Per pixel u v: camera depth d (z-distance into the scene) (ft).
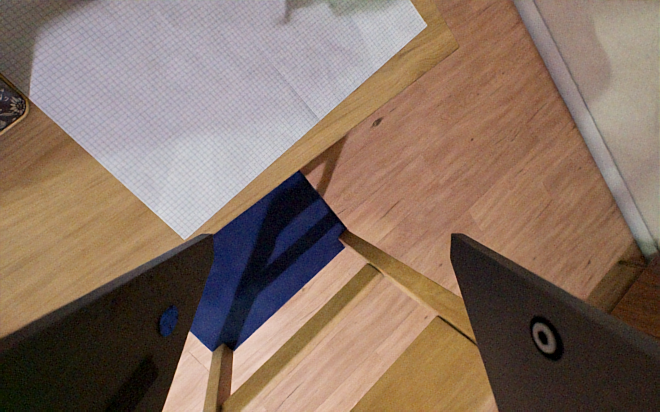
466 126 4.185
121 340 0.186
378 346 3.827
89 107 0.838
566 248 4.809
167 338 0.236
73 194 0.831
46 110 0.809
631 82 3.916
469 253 0.270
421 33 1.156
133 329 0.197
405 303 3.935
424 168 3.991
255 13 0.968
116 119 0.858
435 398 0.774
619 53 3.820
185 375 3.153
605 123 4.499
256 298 1.855
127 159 0.868
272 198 1.875
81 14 0.829
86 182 0.840
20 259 0.798
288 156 1.009
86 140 0.837
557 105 4.700
